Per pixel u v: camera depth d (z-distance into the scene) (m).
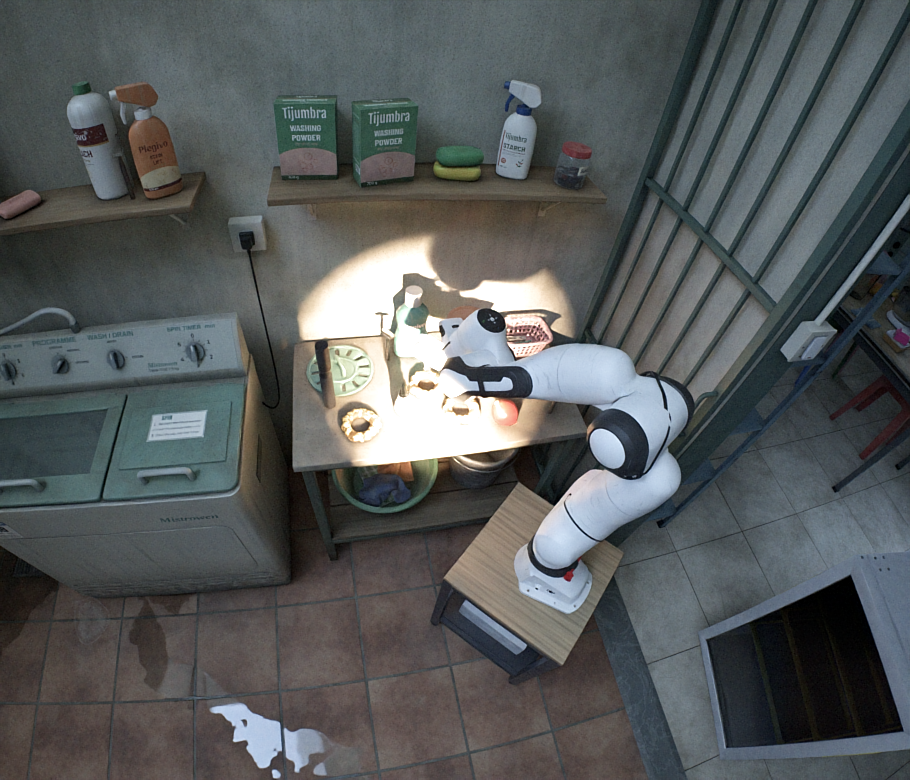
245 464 1.103
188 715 1.277
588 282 1.487
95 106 0.718
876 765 1.271
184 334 1.144
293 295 1.287
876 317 1.992
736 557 1.866
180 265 1.125
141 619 1.453
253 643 1.470
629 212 1.213
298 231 1.138
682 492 2.073
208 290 1.205
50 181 0.864
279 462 1.622
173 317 1.243
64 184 0.880
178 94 0.819
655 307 1.223
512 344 1.393
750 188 0.850
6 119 0.737
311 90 0.885
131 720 1.229
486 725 1.382
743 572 1.819
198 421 1.105
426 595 1.666
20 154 0.798
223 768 1.192
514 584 1.185
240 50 0.789
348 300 1.345
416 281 1.346
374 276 1.300
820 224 0.706
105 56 0.720
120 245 1.035
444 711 1.401
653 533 1.921
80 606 1.435
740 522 1.987
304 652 1.477
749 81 0.794
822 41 0.619
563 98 1.003
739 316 0.931
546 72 0.949
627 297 1.350
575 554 0.883
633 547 1.870
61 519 0.959
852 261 0.693
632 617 1.669
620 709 1.440
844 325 2.044
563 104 1.015
